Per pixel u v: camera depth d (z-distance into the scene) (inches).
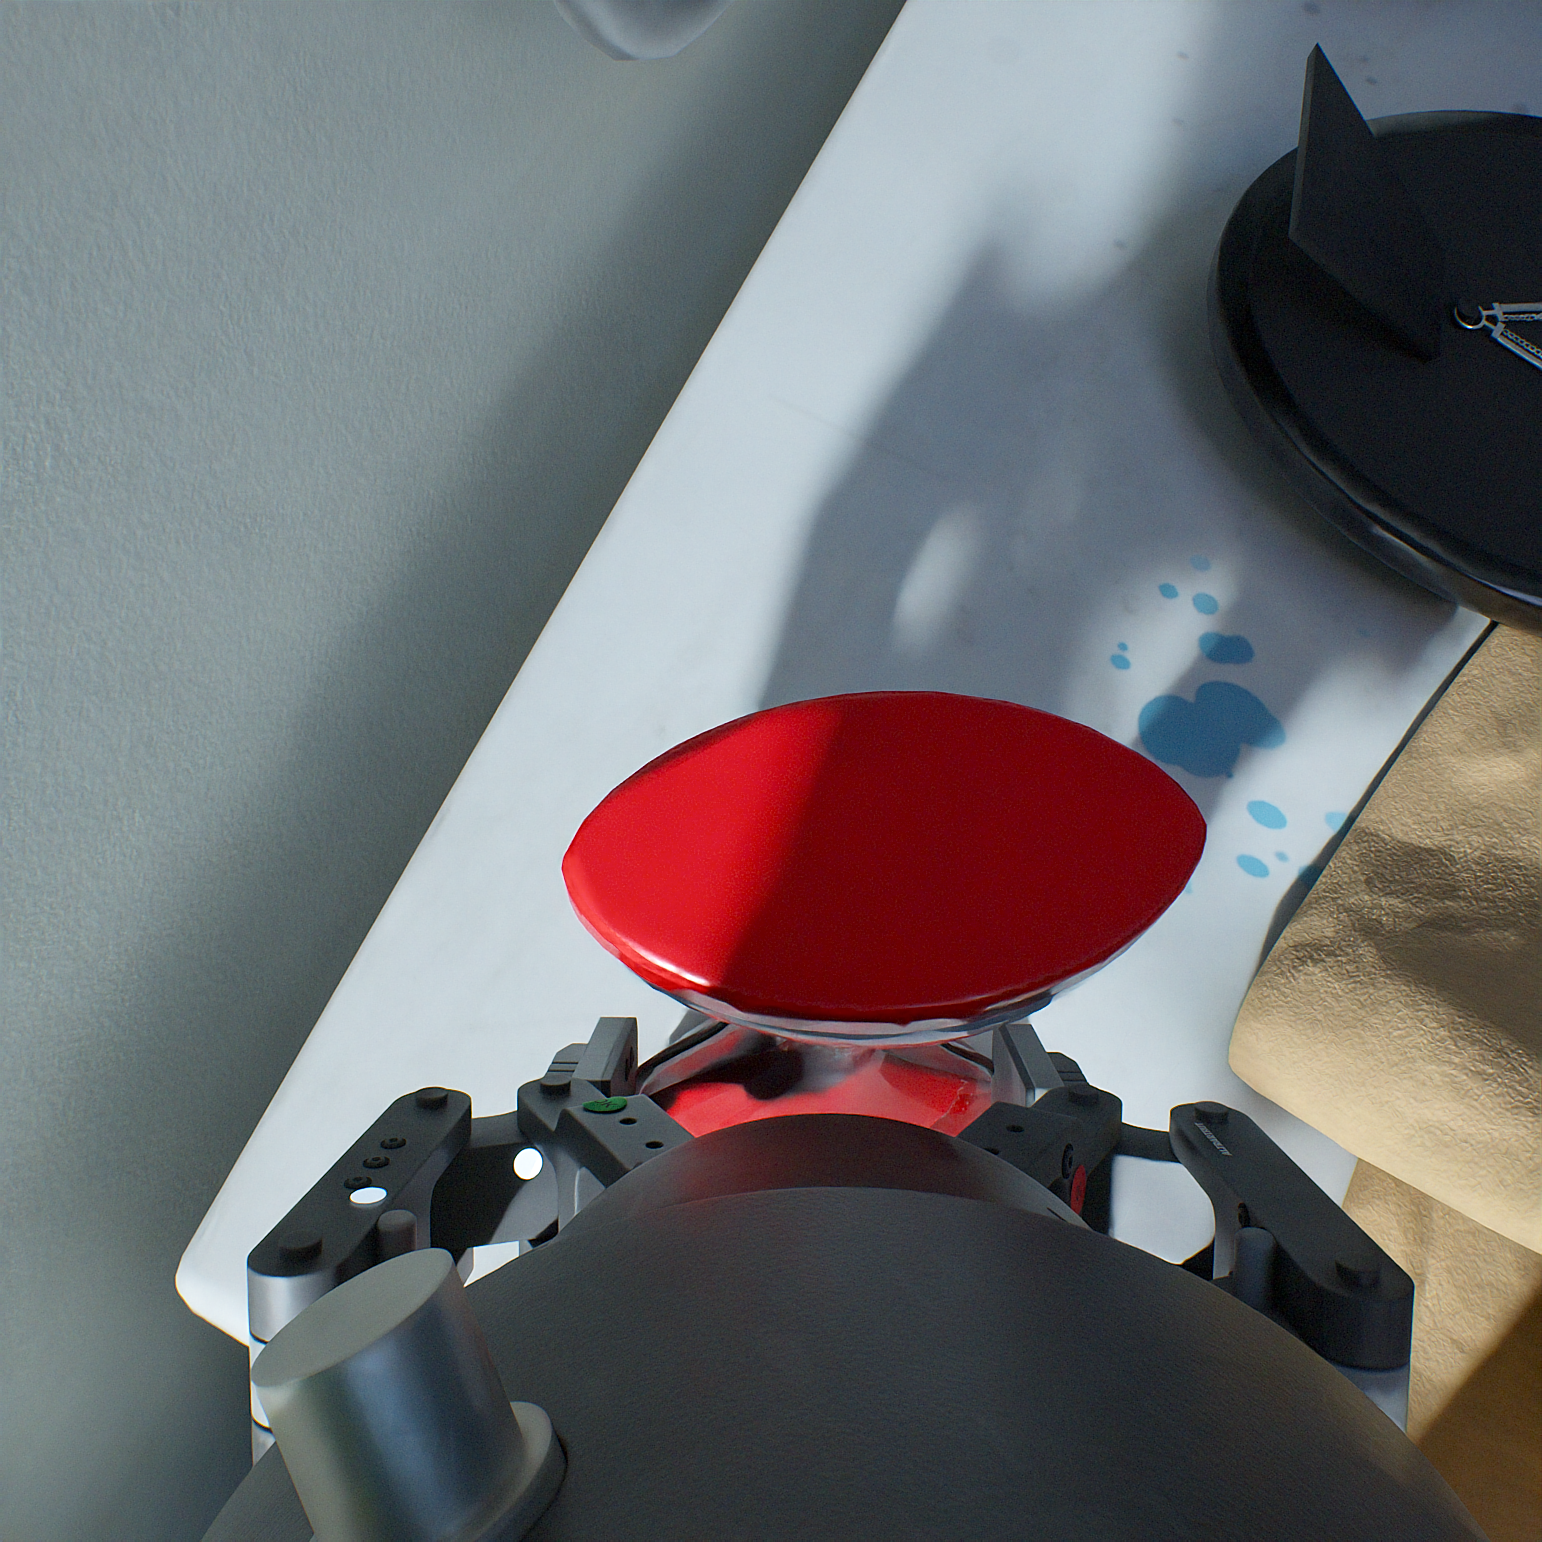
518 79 11.02
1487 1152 9.56
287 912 12.90
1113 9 15.81
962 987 5.83
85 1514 13.83
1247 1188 7.11
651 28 9.24
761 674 12.37
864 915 5.93
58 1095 10.41
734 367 13.66
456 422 12.30
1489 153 13.73
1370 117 15.31
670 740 12.09
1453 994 10.39
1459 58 15.72
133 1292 12.92
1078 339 13.96
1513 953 10.69
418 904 11.43
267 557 10.27
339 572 11.37
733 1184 4.62
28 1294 11.13
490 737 12.07
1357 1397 3.16
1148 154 14.97
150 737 9.75
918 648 12.53
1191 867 6.09
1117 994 11.36
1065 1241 3.13
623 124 13.17
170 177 7.83
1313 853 11.91
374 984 11.16
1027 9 15.76
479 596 14.28
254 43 8.05
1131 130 15.10
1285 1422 2.68
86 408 7.91
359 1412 2.12
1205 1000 11.37
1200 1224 7.93
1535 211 13.47
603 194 13.35
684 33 9.72
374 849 14.25
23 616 8.08
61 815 9.14
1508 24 15.97
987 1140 7.15
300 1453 2.15
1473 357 12.73
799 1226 3.05
